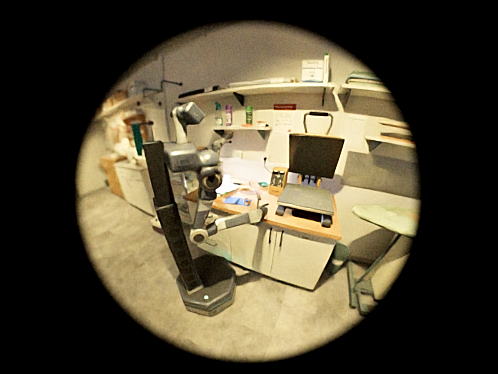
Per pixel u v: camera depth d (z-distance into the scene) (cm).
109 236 175.5
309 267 103.8
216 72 132.6
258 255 122.0
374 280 106.4
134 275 127.1
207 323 95.1
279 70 110.0
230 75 128.7
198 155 53.1
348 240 143.6
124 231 189.4
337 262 126.4
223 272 116.9
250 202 117.9
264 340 84.4
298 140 97.2
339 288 119.1
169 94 168.0
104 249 152.0
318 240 91.5
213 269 119.1
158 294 113.0
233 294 111.3
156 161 58.9
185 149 48.8
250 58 114.4
